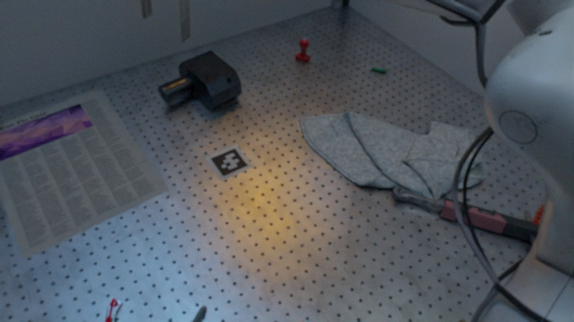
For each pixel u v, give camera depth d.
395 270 0.816
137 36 1.167
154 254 0.820
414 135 1.053
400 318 0.753
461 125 1.108
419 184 0.926
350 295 0.779
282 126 1.074
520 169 1.005
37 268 0.792
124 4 1.091
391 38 1.376
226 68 1.085
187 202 0.905
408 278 0.806
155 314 0.742
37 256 0.808
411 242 0.859
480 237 0.873
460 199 0.938
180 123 1.068
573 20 0.311
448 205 0.878
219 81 1.059
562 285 0.336
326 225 0.879
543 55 0.278
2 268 0.789
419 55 1.311
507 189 0.968
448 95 1.184
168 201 0.905
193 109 1.105
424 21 1.249
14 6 0.956
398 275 0.809
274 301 0.766
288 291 0.779
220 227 0.866
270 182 0.951
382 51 1.318
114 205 0.893
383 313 0.758
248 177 0.958
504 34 1.055
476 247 0.378
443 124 1.084
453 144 0.993
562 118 0.262
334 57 1.287
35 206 0.884
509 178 0.985
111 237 0.841
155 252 0.823
